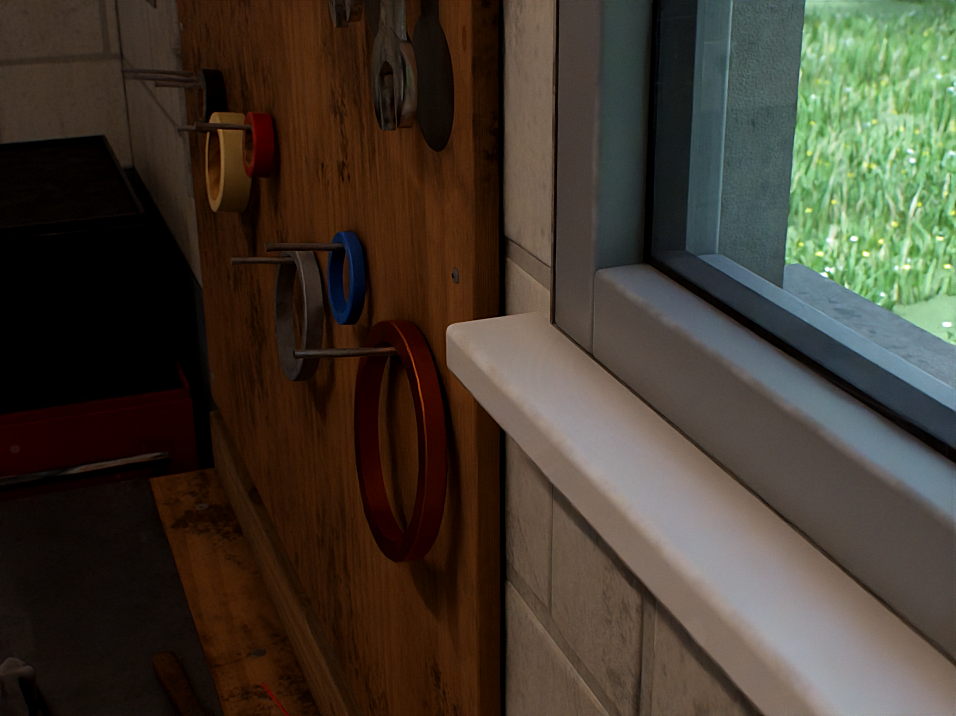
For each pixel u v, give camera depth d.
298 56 1.168
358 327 1.102
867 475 0.498
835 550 0.525
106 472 2.072
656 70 0.670
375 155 0.983
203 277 1.904
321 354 0.918
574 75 0.690
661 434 0.635
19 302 2.057
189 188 1.929
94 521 1.889
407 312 0.962
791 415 0.542
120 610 1.682
